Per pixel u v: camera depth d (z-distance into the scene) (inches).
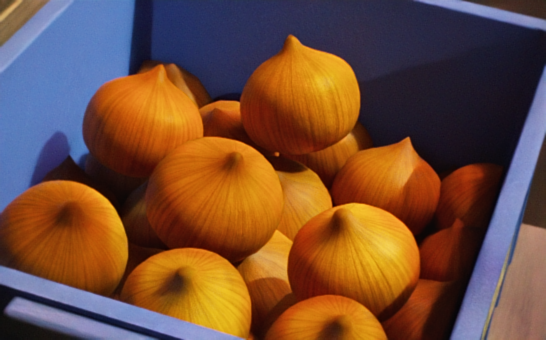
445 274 34.83
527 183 30.80
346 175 37.86
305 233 31.34
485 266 28.20
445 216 37.59
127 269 33.03
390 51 38.65
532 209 49.41
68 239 29.85
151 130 34.17
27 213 30.27
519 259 40.66
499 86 38.11
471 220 37.10
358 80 39.45
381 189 37.24
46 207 30.24
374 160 37.74
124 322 25.85
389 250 30.53
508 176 30.98
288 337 28.23
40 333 25.95
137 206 35.58
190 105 35.28
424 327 32.60
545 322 38.41
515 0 45.20
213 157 32.16
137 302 28.89
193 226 31.66
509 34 37.23
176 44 40.83
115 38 39.24
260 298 33.80
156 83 34.89
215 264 29.36
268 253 34.16
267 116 35.86
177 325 25.88
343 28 38.77
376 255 30.40
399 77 38.97
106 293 30.68
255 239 32.28
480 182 37.39
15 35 34.06
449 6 37.45
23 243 29.87
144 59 41.36
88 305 26.11
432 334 32.54
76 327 25.81
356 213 30.88
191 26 40.35
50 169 36.83
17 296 26.39
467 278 34.85
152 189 32.32
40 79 34.89
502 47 37.49
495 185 37.31
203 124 38.74
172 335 25.64
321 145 36.31
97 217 30.47
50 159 36.68
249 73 40.52
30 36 34.09
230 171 31.86
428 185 37.64
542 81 34.57
